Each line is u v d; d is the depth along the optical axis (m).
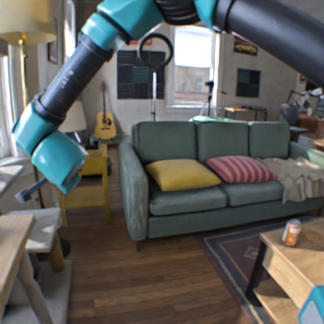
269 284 1.104
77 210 1.992
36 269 1.165
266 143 2.070
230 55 4.272
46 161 0.370
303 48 0.220
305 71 0.238
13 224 0.531
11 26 0.823
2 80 1.193
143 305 1.102
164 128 1.807
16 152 1.323
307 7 3.099
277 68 4.620
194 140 1.910
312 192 1.616
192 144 1.901
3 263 0.398
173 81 4.194
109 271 1.326
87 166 1.620
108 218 1.810
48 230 1.006
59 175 0.380
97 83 3.870
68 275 1.219
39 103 0.356
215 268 1.365
